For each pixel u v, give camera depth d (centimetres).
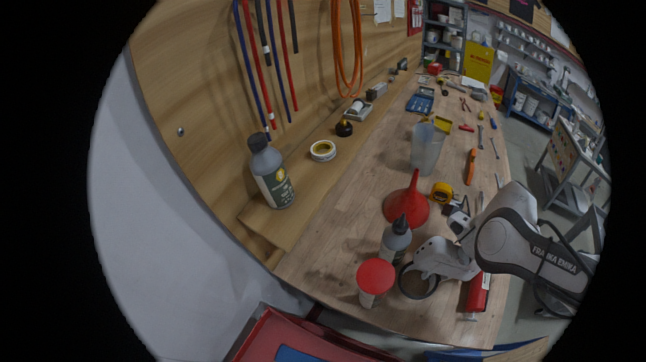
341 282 49.7
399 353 93.3
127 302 12.5
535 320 77.5
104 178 10.9
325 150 45.4
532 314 82.9
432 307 42.5
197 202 31.2
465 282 45.4
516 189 27.9
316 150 44.6
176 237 27.0
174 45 13.1
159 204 22.7
